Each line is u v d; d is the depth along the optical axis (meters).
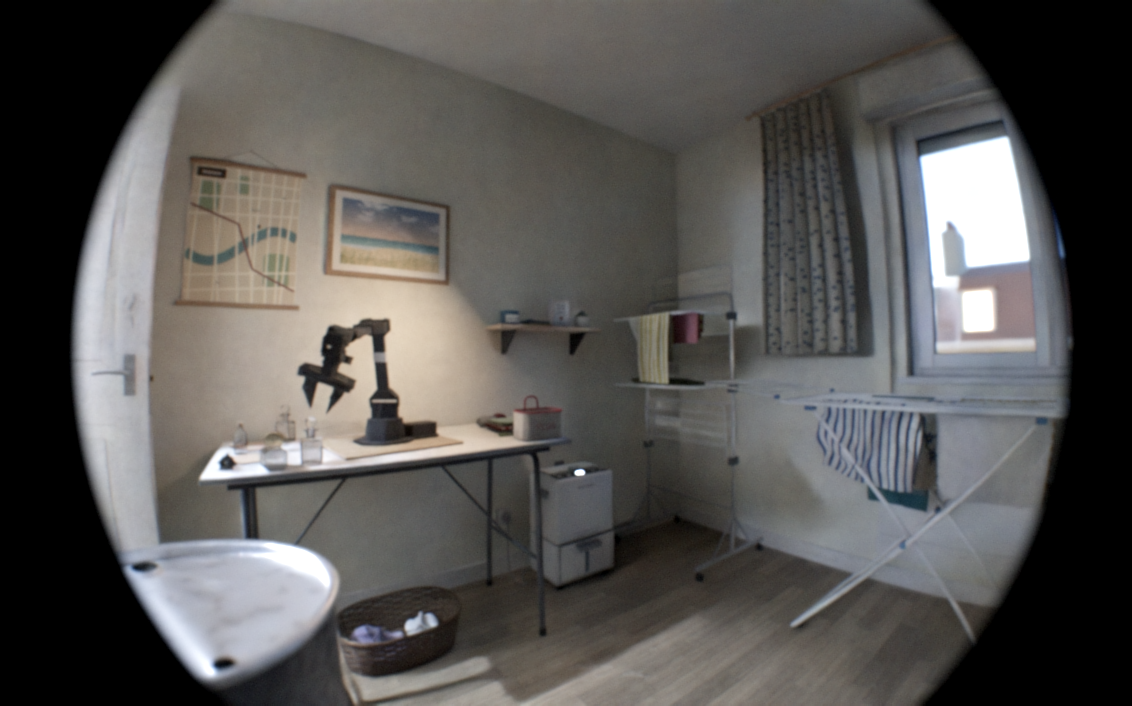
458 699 1.237
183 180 1.398
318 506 1.656
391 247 1.839
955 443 1.226
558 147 2.394
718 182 2.680
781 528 2.308
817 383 2.175
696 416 2.806
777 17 1.654
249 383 1.532
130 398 1.182
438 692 1.263
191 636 0.433
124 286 1.176
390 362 1.845
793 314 2.143
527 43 1.871
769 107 2.209
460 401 2.024
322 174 1.695
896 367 1.866
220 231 1.476
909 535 1.253
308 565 0.672
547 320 2.320
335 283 1.724
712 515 2.673
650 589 1.945
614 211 2.625
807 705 1.147
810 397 1.702
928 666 1.196
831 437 1.491
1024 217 1.454
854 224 2.019
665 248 2.883
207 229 1.450
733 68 2.025
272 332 1.584
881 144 1.895
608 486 2.103
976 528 1.493
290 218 1.622
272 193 1.582
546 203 2.337
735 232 2.582
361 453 1.306
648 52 1.933
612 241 2.609
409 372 1.891
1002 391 1.513
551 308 2.238
